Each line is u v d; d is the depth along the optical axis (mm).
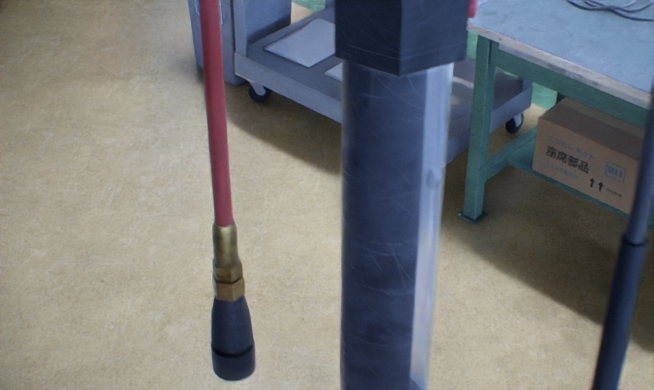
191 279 3831
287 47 4621
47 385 3427
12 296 3758
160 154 4437
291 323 3654
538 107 4713
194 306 3721
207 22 655
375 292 625
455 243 3984
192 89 4835
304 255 3933
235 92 4813
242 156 4424
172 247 3970
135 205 4168
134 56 5071
